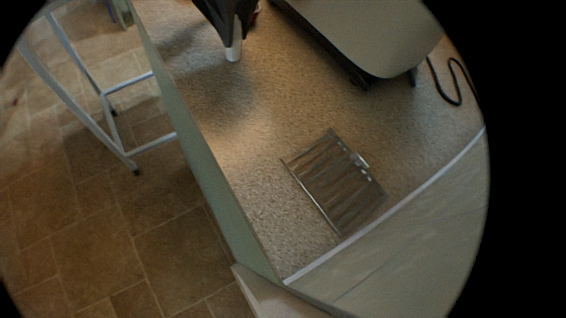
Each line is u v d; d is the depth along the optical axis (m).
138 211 1.130
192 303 0.997
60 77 1.409
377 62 0.259
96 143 1.249
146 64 1.464
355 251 0.191
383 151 0.273
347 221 0.241
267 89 0.297
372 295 0.104
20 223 1.068
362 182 0.257
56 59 1.469
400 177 0.262
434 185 0.234
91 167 1.198
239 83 0.298
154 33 0.327
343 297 0.121
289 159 0.259
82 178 1.174
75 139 1.252
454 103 0.307
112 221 1.105
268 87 0.298
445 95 0.310
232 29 0.254
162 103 1.359
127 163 1.060
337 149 0.266
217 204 0.559
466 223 0.104
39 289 0.964
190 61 0.308
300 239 0.232
